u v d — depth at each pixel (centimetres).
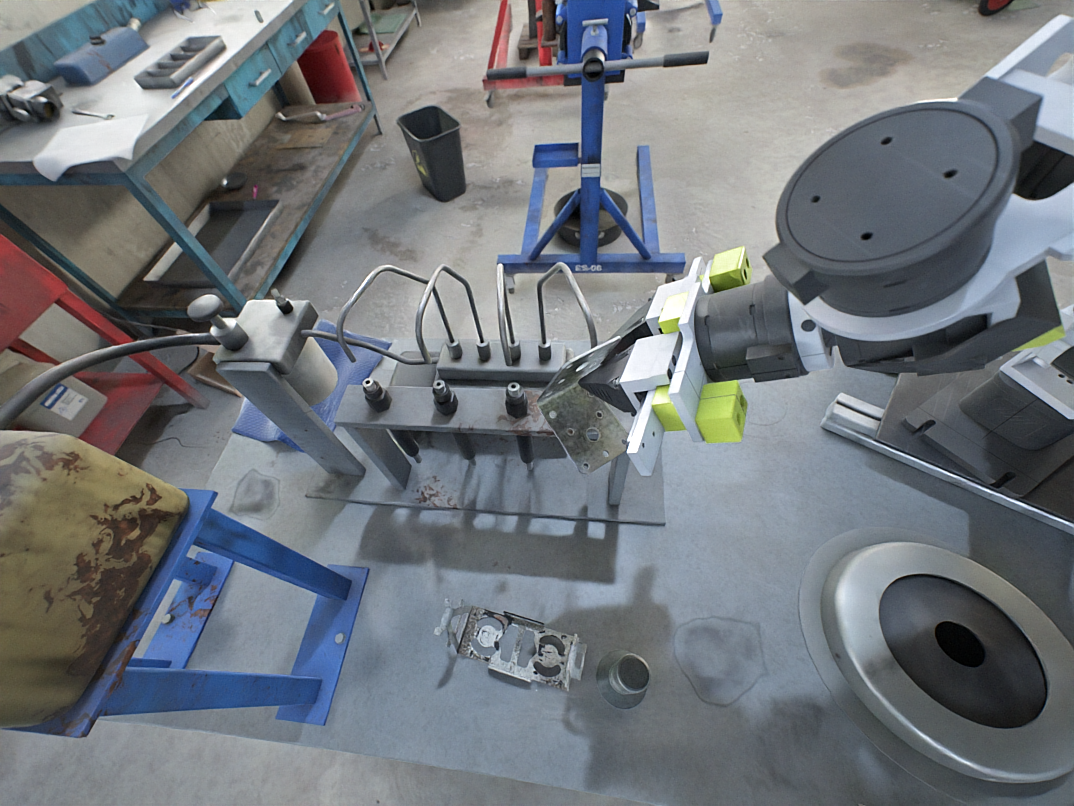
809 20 342.7
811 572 53.8
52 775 123.3
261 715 51.8
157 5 223.1
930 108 14.9
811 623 50.9
